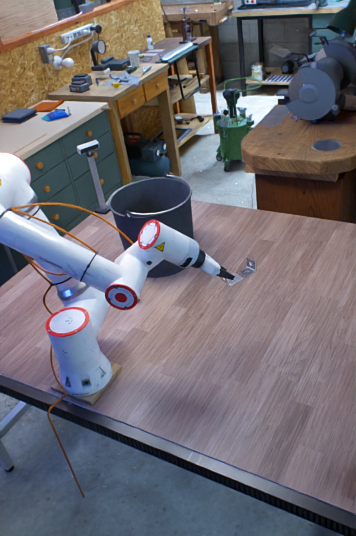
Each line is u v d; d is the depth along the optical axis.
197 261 1.347
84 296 1.445
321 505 1.116
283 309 1.643
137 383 1.465
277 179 2.292
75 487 2.029
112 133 3.401
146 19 4.297
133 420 1.361
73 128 2.963
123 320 1.697
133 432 1.333
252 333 1.572
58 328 1.354
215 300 1.722
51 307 1.803
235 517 1.851
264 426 1.295
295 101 2.288
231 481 1.203
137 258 1.298
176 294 1.774
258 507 1.871
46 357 1.599
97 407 1.412
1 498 2.030
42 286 1.914
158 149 3.913
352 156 2.081
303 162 2.106
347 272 1.756
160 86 3.633
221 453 1.247
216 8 5.427
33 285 1.926
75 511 1.947
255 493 1.187
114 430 1.346
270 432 1.278
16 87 3.216
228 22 5.882
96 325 1.423
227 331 1.593
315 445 1.233
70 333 1.332
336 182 2.173
